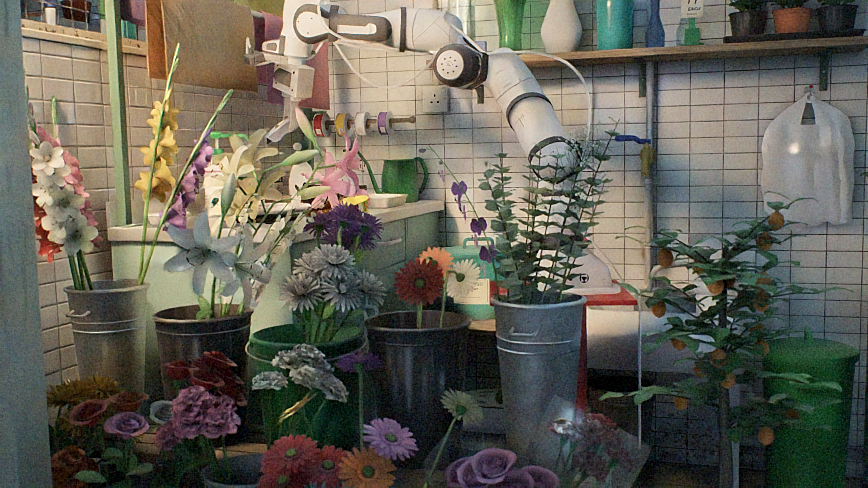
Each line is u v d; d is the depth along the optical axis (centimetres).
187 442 157.3
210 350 178.6
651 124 279.4
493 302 162.4
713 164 278.4
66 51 202.1
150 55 211.5
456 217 305.3
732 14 257.7
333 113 314.8
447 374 166.1
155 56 213.4
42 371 151.1
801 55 267.6
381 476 135.9
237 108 274.5
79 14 318.9
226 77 234.9
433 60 218.6
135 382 192.5
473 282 186.5
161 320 178.5
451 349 165.8
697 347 164.2
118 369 189.1
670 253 142.1
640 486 271.0
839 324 272.2
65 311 202.7
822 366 243.9
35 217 181.9
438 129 303.9
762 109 272.4
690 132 279.4
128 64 223.4
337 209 191.0
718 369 143.4
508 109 217.3
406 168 291.5
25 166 146.9
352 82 311.5
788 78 269.3
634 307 263.5
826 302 272.7
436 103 299.6
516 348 159.7
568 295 167.9
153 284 210.6
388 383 166.5
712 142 277.8
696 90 277.6
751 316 152.0
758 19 254.6
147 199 195.7
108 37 208.6
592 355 259.2
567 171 213.0
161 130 198.4
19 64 145.3
